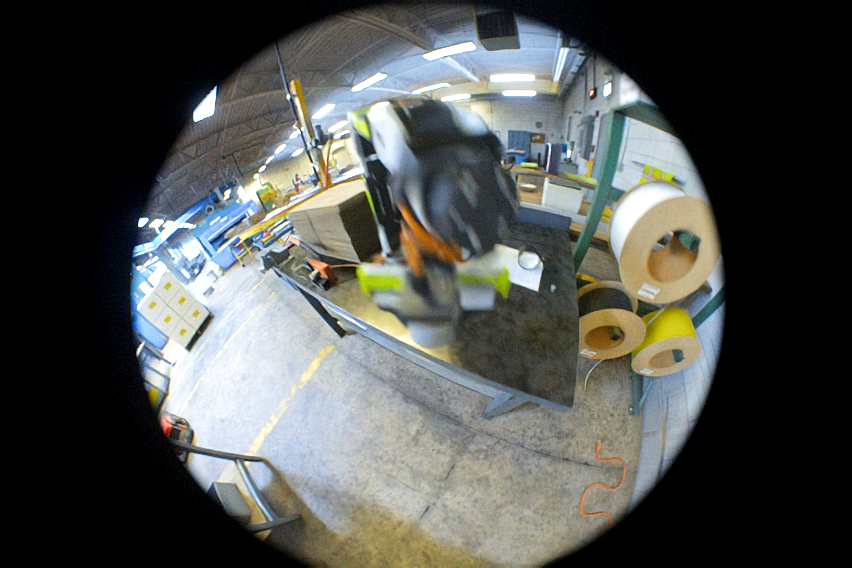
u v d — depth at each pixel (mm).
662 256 343
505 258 572
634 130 804
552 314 398
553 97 4456
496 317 422
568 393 266
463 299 211
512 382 311
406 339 418
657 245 498
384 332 441
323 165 1010
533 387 294
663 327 419
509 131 6794
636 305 558
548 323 383
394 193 121
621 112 195
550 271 502
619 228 394
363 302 524
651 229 267
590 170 2540
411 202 121
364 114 126
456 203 91
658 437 357
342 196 518
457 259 113
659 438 346
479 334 399
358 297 542
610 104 1092
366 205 552
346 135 10375
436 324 125
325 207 477
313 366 1323
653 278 332
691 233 168
